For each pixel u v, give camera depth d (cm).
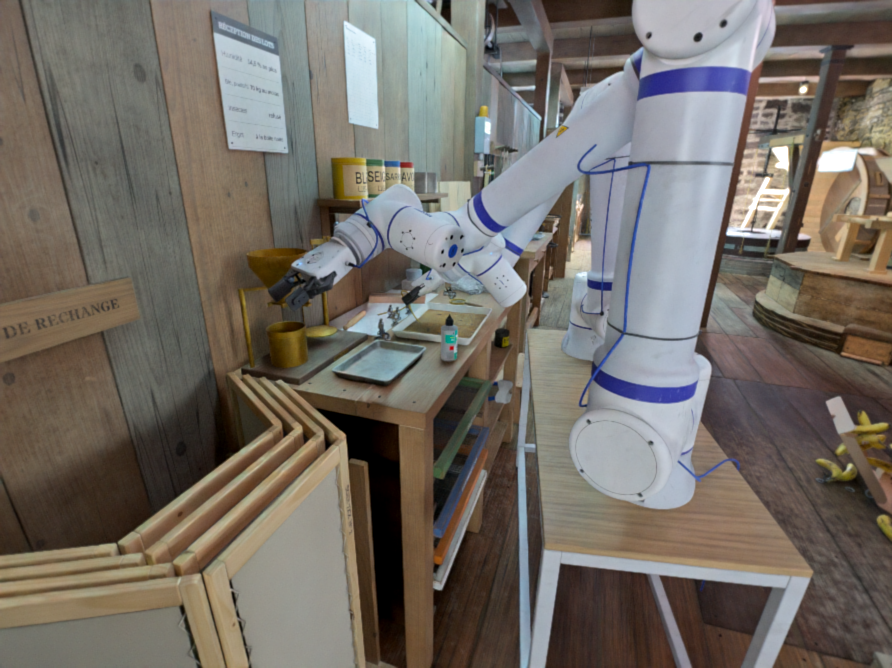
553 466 96.6
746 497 87.1
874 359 331.2
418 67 187.9
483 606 140.5
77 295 70.3
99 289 73.5
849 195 708.1
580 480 92.1
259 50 102.3
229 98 96.0
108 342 77.8
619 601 141.9
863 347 334.9
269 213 113.1
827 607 138.9
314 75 123.2
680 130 52.8
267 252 104.3
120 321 77.6
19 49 60.3
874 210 625.3
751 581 72.7
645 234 58.5
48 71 63.9
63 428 72.3
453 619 135.9
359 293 163.3
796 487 195.3
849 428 179.4
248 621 54.4
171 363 90.8
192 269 92.9
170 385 91.1
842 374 312.3
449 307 156.2
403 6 168.2
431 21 194.8
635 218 59.4
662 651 126.4
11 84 60.0
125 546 50.5
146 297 83.8
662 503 83.4
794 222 590.1
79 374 73.8
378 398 94.8
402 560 114.6
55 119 65.7
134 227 79.8
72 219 70.2
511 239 140.3
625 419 64.7
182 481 96.8
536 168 82.1
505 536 168.6
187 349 94.2
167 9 80.1
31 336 64.8
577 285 151.5
